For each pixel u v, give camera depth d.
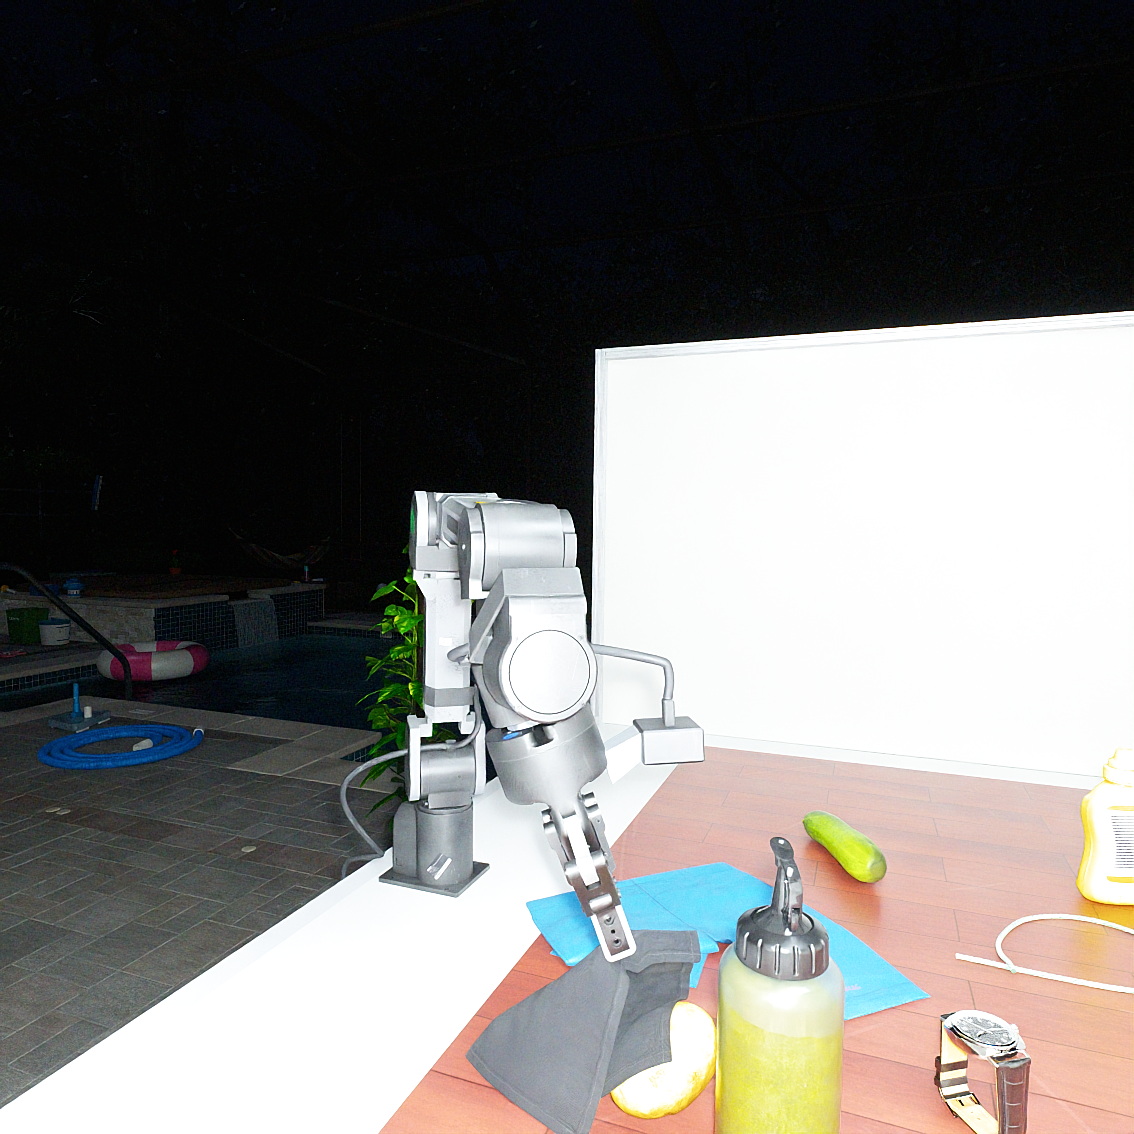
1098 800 0.843
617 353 1.517
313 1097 0.551
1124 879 0.838
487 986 0.685
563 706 0.455
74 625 7.442
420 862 0.870
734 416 1.459
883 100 5.055
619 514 1.549
